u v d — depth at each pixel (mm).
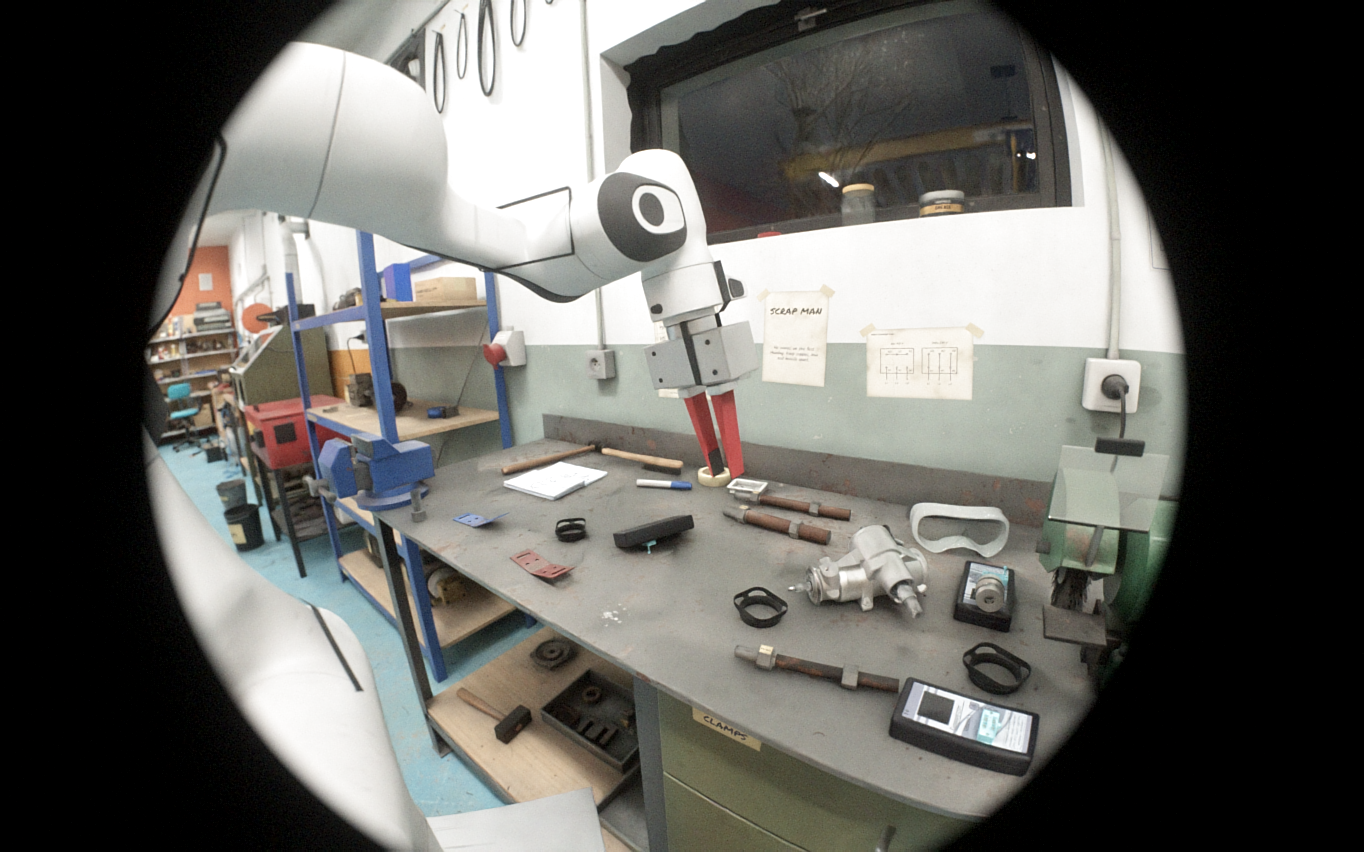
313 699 224
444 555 790
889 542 600
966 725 364
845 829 401
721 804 505
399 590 1198
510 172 1525
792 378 1041
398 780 219
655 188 419
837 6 960
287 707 210
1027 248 724
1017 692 415
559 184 1389
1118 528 332
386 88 239
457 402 1972
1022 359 762
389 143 245
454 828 466
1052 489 487
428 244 361
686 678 492
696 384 514
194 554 187
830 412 1002
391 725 1363
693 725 507
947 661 478
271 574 2294
